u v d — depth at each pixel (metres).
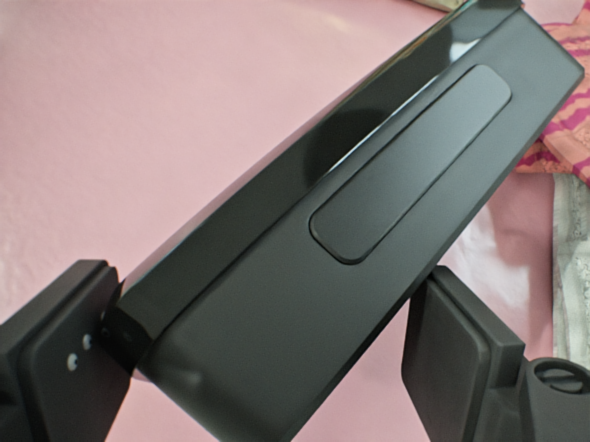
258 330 0.078
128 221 0.150
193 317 0.075
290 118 0.180
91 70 0.161
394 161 0.094
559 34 0.202
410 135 0.097
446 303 0.085
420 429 0.159
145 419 0.134
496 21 0.117
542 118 0.114
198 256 0.076
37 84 0.153
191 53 0.176
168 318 0.072
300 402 0.076
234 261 0.079
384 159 0.094
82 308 0.070
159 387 0.077
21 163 0.144
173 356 0.073
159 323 0.071
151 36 0.173
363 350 0.084
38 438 0.058
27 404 0.056
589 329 0.170
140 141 0.159
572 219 0.197
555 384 0.065
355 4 0.209
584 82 0.189
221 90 0.175
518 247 0.194
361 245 0.087
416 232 0.092
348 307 0.084
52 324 0.062
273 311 0.079
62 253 0.140
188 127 0.166
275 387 0.076
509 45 0.118
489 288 0.184
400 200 0.092
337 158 0.090
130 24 0.171
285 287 0.081
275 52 0.187
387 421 0.156
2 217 0.137
